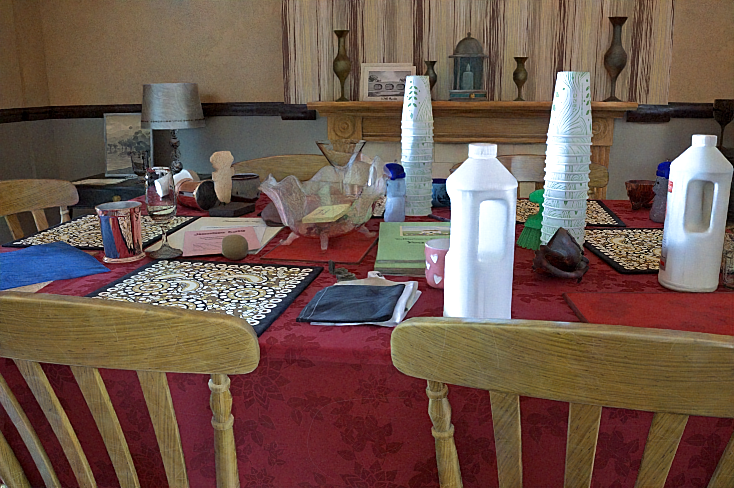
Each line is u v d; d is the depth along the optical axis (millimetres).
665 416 564
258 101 2858
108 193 2638
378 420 767
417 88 1429
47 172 3022
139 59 2894
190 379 795
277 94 2836
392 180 1342
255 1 2744
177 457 744
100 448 842
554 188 1069
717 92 2541
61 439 761
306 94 2439
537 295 929
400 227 1295
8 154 2774
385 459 779
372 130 2395
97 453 845
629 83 2243
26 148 2893
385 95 2352
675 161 920
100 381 685
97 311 625
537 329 559
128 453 753
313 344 761
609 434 724
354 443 779
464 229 755
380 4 2309
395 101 2271
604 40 2219
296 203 1628
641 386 547
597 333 539
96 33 2895
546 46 2256
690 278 919
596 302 878
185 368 654
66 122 3034
